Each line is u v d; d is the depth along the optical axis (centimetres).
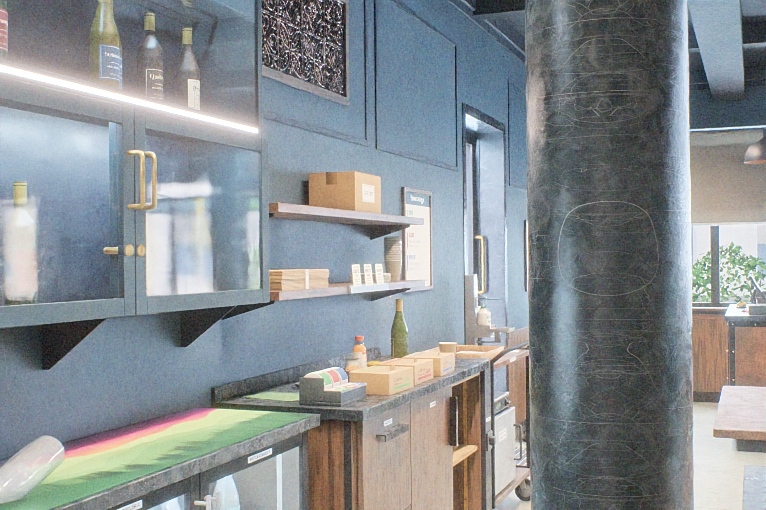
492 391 459.0
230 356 327.4
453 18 577.0
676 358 126.0
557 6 127.5
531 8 132.4
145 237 233.8
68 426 249.6
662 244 124.9
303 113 382.9
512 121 715.0
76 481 202.8
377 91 457.0
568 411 126.5
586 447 125.1
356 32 435.2
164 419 281.3
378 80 460.0
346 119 423.3
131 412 275.0
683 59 128.3
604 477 124.1
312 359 387.9
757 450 653.0
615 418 123.8
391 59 476.9
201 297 257.2
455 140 577.6
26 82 198.6
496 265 688.2
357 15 436.5
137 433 258.8
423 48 523.6
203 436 253.6
